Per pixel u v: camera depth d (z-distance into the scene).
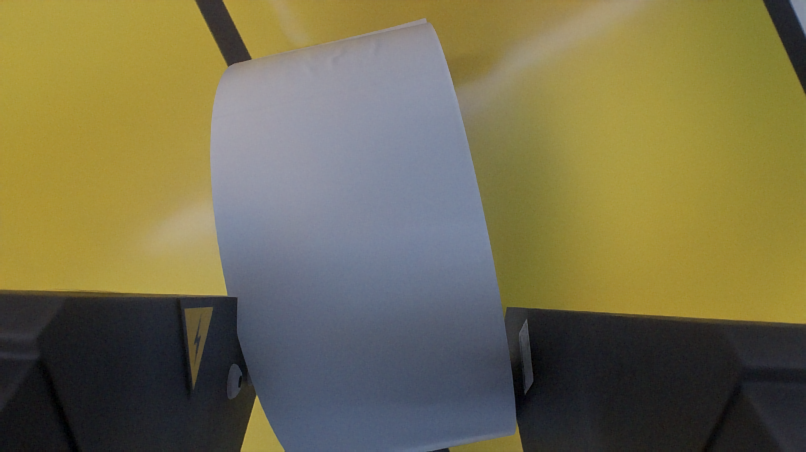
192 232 0.212
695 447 0.053
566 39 0.206
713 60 0.206
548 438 0.099
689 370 0.055
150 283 0.213
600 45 0.206
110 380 0.057
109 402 0.057
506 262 0.211
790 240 0.210
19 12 0.207
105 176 0.211
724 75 0.207
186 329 0.077
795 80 0.206
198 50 0.208
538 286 0.212
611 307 0.212
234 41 0.207
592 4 0.205
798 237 0.210
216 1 0.206
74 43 0.208
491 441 0.215
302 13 0.206
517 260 0.211
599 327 0.079
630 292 0.212
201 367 0.084
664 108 0.207
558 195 0.210
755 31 0.205
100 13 0.207
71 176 0.211
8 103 0.209
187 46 0.208
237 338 0.106
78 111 0.209
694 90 0.207
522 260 0.211
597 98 0.207
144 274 0.213
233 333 0.103
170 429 0.074
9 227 0.212
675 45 0.206
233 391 0.101
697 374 0.053
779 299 0.211
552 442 0.097
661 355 0.061
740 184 0.209
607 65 0.207
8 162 0.211
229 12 0.207
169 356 0.072
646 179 0.209
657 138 0.208
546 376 0.103
